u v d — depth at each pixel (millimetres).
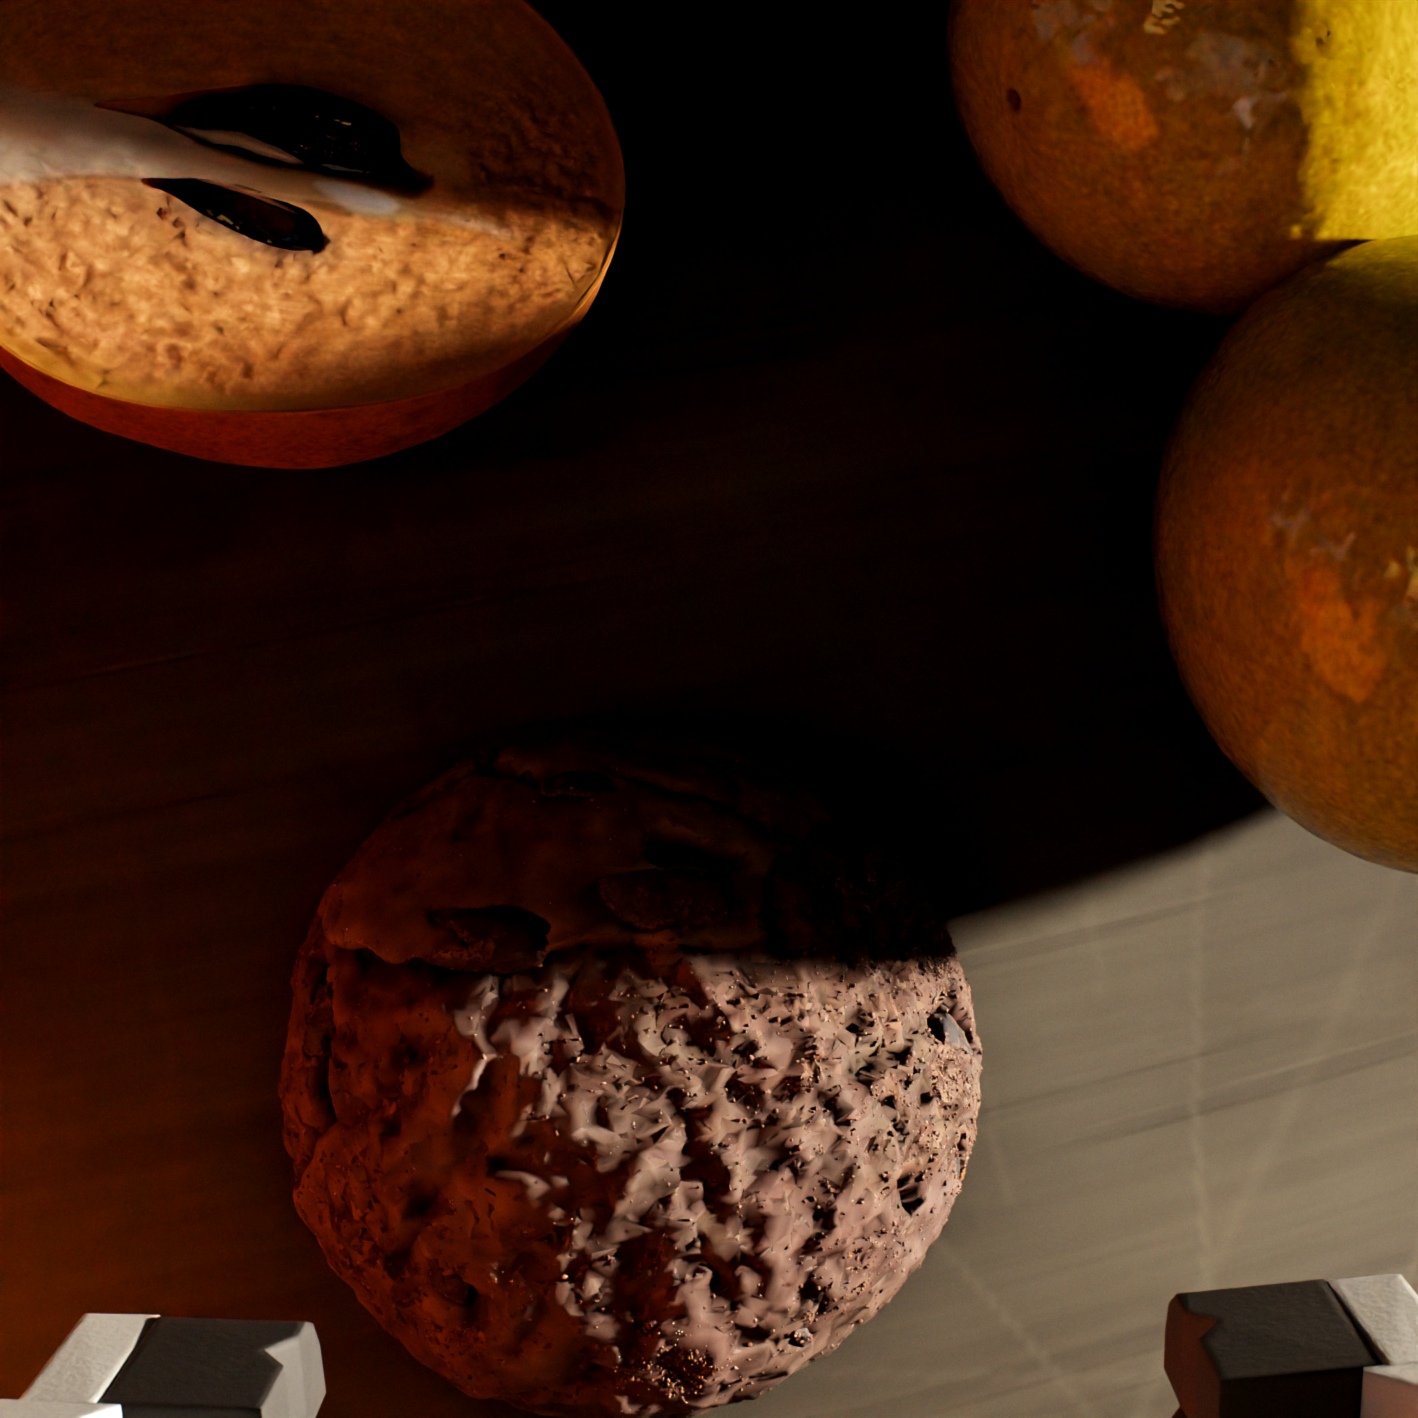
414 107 240
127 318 226
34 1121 230
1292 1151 247
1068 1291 238
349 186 235
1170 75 229
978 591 266
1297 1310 128
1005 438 273
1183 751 262
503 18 245
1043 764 259
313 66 240
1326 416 215
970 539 268
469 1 245
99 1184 229
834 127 286
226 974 238
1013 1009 249
